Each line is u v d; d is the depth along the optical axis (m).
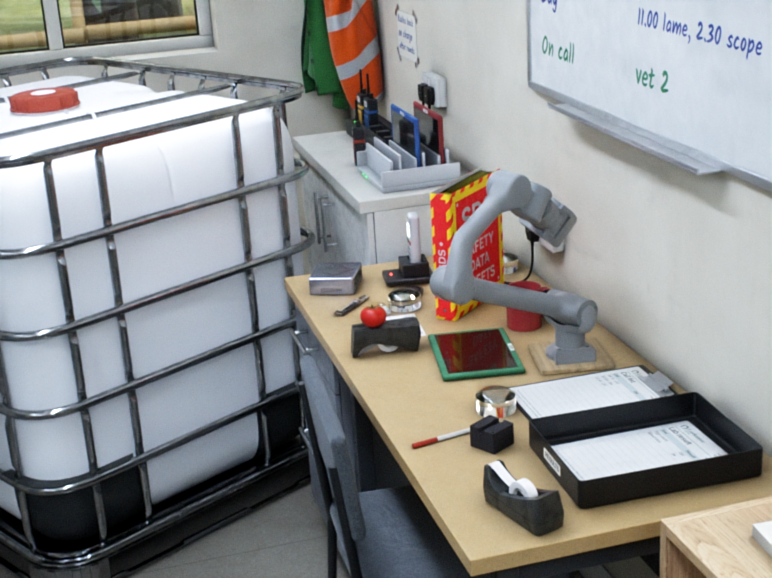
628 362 2.687
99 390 3.221
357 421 2.963
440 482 2.236
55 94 3.559
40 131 3.321
